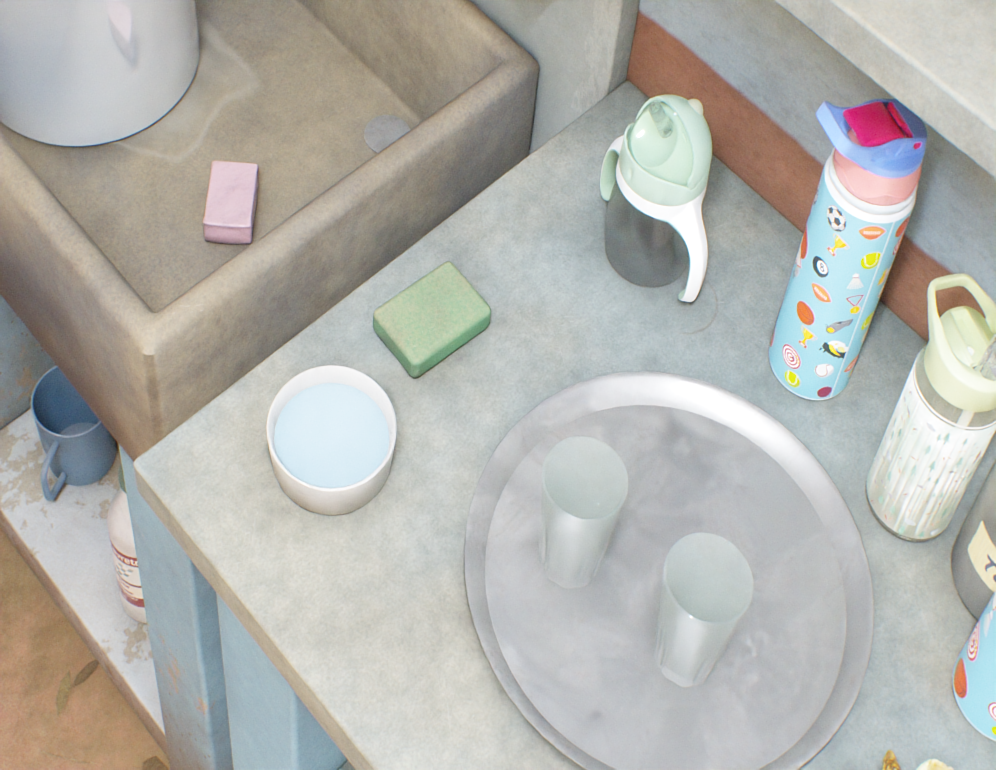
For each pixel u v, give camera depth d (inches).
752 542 44.40
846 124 41.80
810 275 44.60
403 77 62.37
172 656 63.75
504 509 44.29
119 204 59.01
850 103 47.47
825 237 43.38
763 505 45.14
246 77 63.46
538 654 41.79
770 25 48.60
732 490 45.35
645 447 45.94
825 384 47.03
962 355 40.80
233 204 58.11
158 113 61.13
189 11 60.85
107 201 59.04
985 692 40.75
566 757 40.36
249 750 56.35
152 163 60.34
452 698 41.02
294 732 51.13
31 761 74.66
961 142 33.80
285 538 43.30
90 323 50.58
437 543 43.65
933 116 34.08
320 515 43.82
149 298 56.60
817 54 47.61
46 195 50.69
